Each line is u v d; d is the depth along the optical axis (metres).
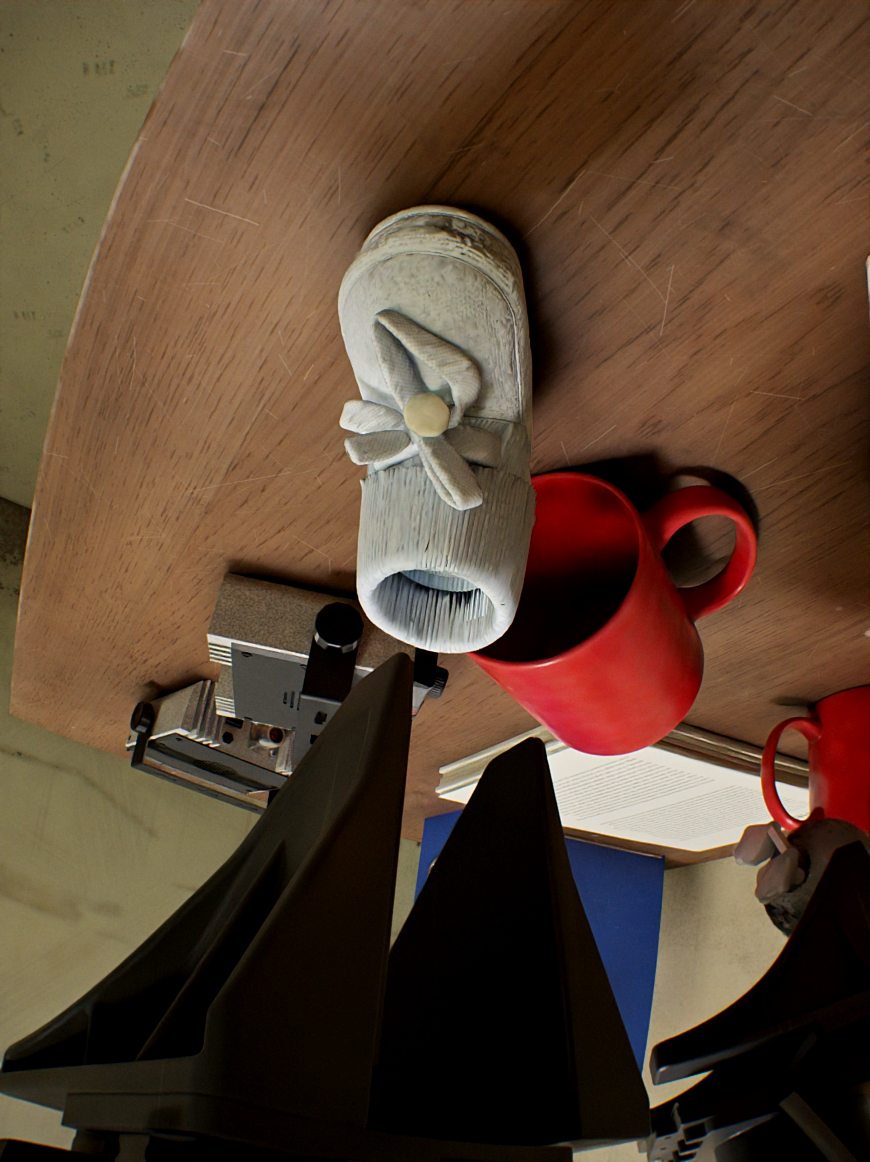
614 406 0.275
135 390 0.294
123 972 0.114
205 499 0.356
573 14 0.151
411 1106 0.115
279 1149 0.064
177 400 0.298
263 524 0.368
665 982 0.939
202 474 0.339
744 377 0.252
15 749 1.582
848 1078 0.180
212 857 1.732
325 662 0.383
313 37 0.164
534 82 0.172
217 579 0.420
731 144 0.177
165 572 0.421
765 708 0.485
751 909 0.874
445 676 0.410
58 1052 0.114
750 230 0.201
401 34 0.163
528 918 0.123
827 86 0.152
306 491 0.342
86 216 1.043
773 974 0.212
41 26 0.735
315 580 0.408
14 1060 0.116
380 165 0.201
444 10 0.155
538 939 0.119
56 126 0.882
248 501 0.353
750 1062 0.253
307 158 0.200
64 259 1.121
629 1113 0.100
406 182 0.206
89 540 0.401
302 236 0.226
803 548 0.331
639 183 0.195
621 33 0.154
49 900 1.482
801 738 0.526
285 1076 0.070
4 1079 0.108
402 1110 0.116
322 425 0.303
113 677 0.580
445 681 0.409
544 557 0.350
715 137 0.176
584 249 0.219
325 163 0.202
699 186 0.192
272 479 0.337
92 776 1.659
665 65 0.160
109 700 0.631
